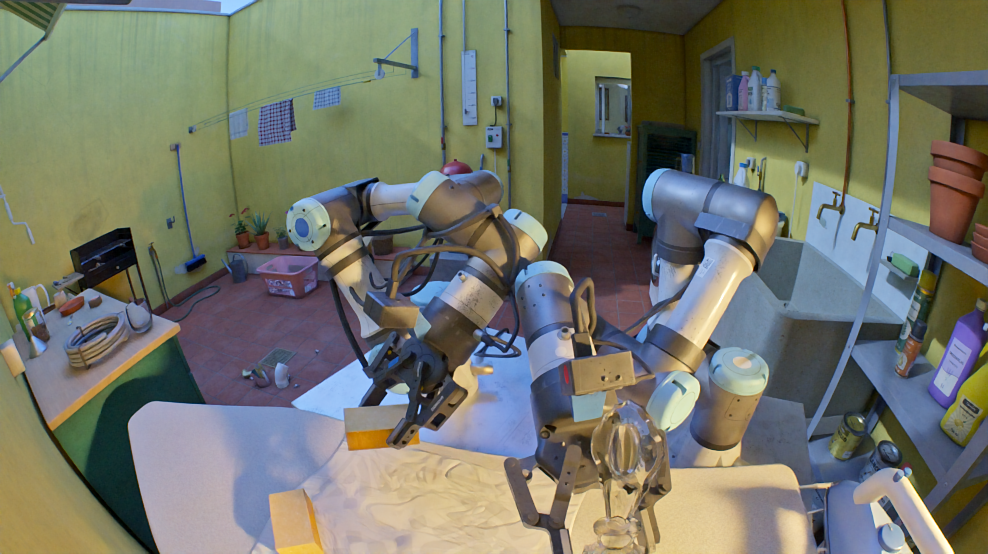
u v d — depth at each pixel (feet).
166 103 7.662
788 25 4.140
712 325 1.151
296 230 1.628
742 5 5.773
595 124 17.955
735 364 1.424
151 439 1.339
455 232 1.429
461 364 1.397
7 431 0.362
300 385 6.339
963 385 1.017
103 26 4.282
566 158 18.716
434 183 1.436
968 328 1.125
